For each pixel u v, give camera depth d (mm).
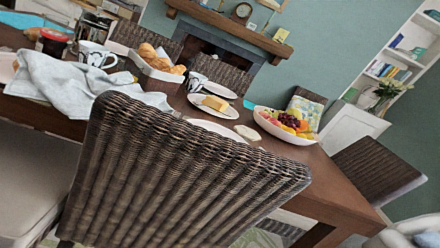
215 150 399
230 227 547
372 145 1146
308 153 975
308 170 432
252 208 483
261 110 1143
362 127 2629
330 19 2283
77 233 621
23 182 590
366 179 1018
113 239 628
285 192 437
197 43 2698
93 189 507
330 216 657
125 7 2094
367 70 2604
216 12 2169
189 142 381
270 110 1140
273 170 408
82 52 691
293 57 2458
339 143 2732
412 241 1217
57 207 583
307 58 2462
